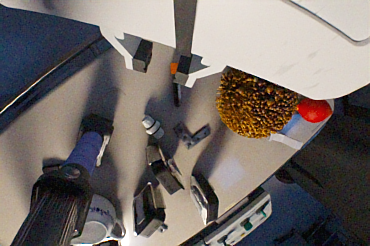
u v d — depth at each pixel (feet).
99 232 0.952
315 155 3.691
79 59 2.969
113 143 0.964
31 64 2.701
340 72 0.197
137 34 0.233
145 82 0.936
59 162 0.889
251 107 0.732
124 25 0.218
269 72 0.240
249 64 0.236
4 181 0.800
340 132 3.361
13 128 0.765
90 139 0.677
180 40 0.215
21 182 0.838
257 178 1.427
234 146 1.246
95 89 0.863
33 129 0.803
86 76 0.833
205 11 0.175
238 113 0.834
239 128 0.812
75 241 0.784
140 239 1.210
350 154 2.857
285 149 1.453
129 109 0.945
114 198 1.053
